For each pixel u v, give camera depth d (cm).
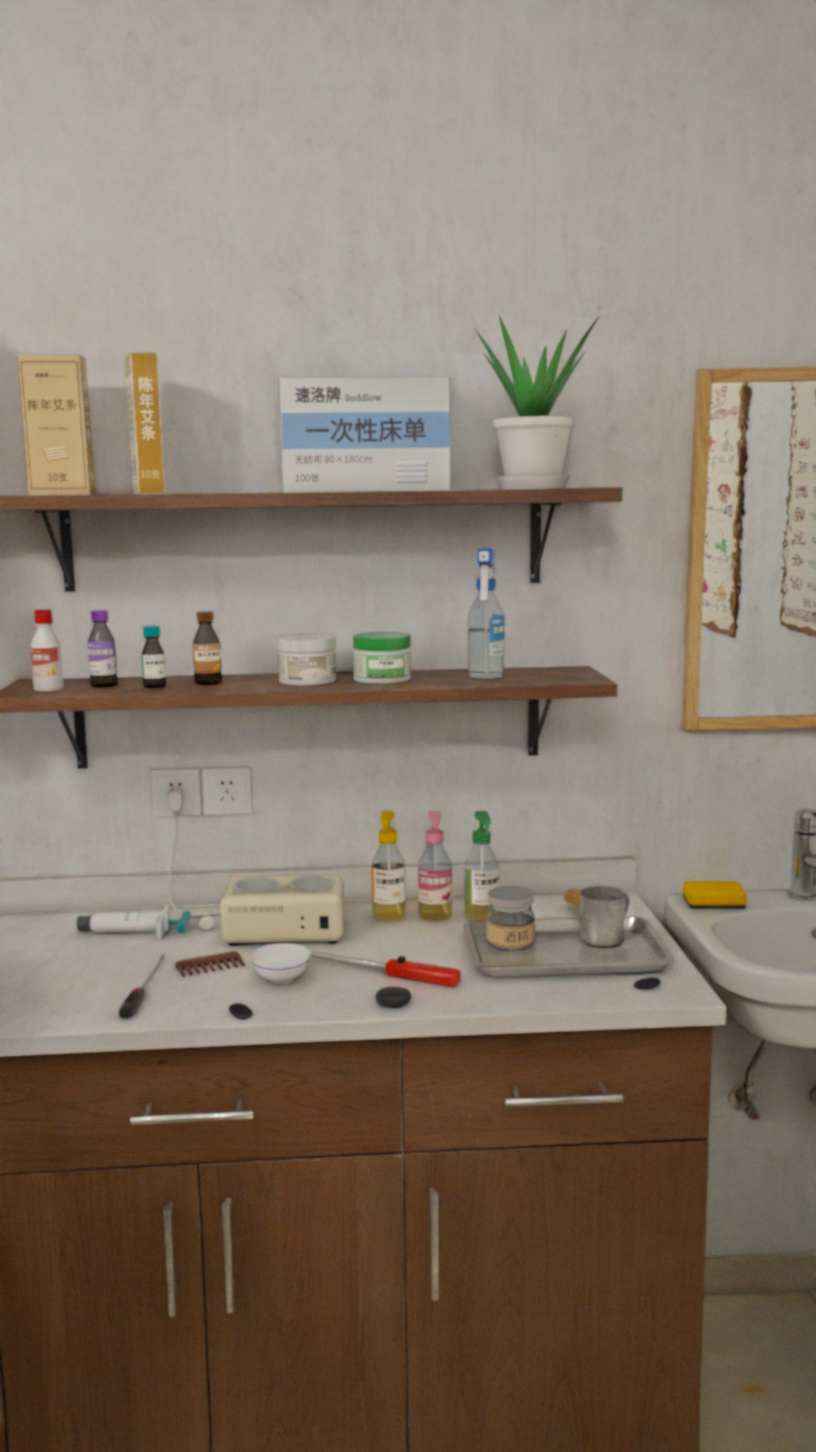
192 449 195.8
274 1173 170.4
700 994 171.3
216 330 192.3
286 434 178.7
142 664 189.2
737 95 190.3
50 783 205.7
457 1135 171.0
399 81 186.6
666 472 201.5
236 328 192.4
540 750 210.1
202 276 190.5
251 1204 171.1
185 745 205.8
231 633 202.4
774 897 213.5
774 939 208.0
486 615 194.2
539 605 204.8
